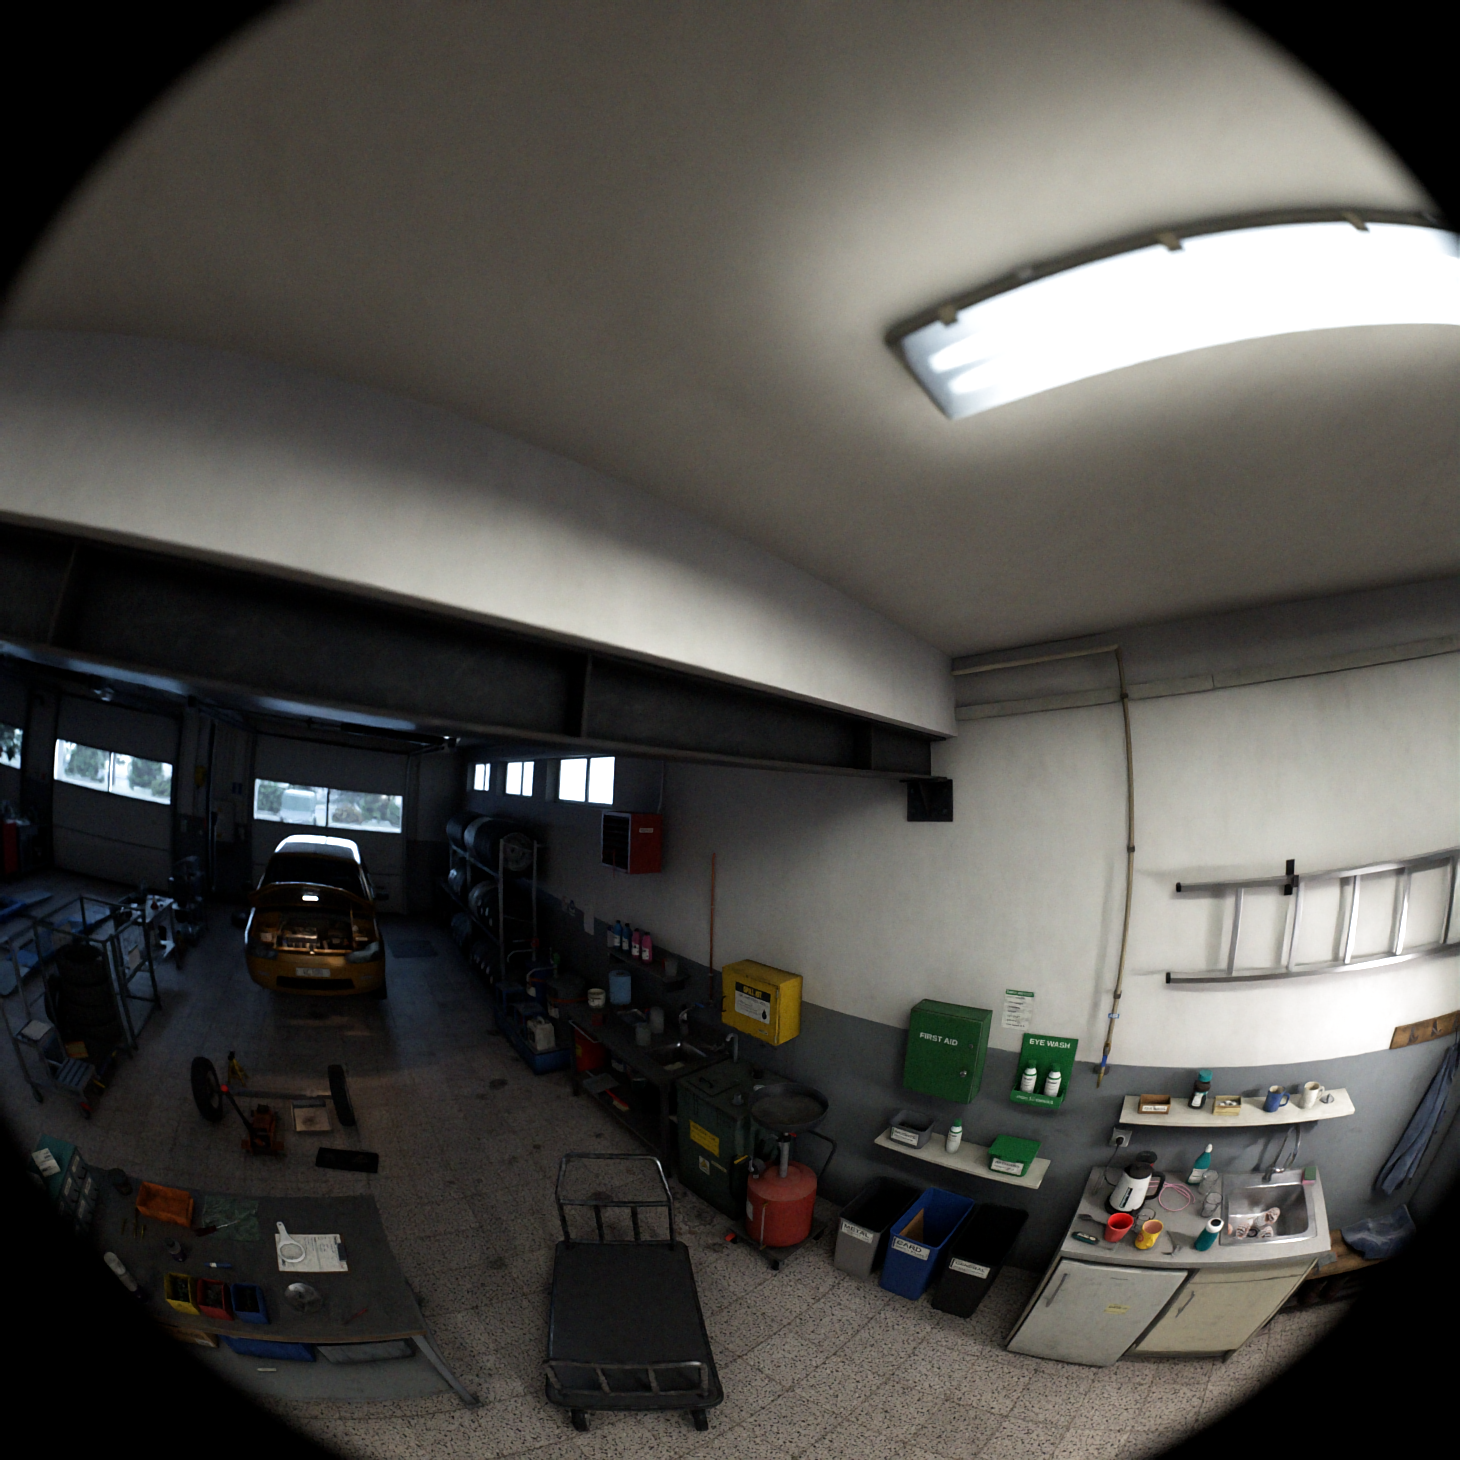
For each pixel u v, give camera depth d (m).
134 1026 1.206
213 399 0.370
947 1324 0.868
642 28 0.130
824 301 0.538
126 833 3.466
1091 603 1.471
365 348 0.506
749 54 0.174
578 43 0.136
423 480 0.687
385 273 0.382
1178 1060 1.125
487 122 0.211
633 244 0.438
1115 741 1.658
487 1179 1.880
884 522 1.142
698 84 0.212
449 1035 3.702
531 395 0.711
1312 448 0.462
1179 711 1.468
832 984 2.425
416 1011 3.997
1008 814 1.954
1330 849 0.884
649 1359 0.672
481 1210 1.576
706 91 0.222
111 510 0.255
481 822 5.667
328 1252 0.494
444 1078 2.931
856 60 0.171
